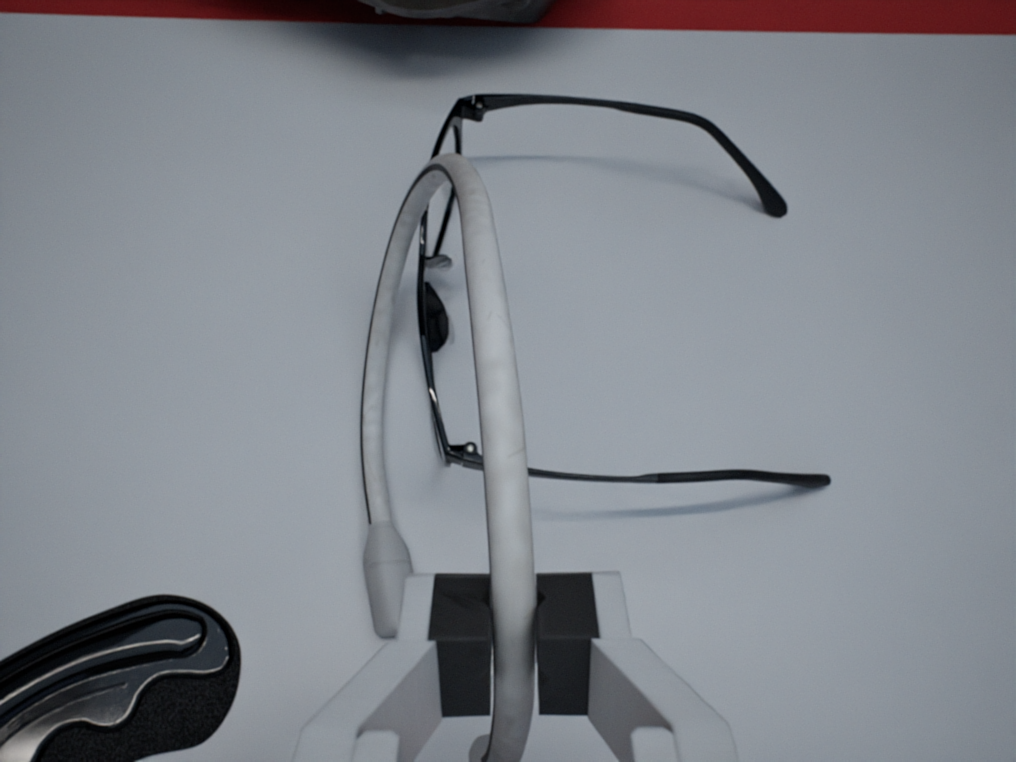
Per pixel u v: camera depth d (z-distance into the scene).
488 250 0.165
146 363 0.285
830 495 0.294
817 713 0.263
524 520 0.135
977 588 0.286
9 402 0.274
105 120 0.323
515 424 0.138
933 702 0.269
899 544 0.289
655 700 0.118
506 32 0.366
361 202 0.321
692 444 0.296
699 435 0.298
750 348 0.315
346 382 0.290
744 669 0.266
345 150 0.330
